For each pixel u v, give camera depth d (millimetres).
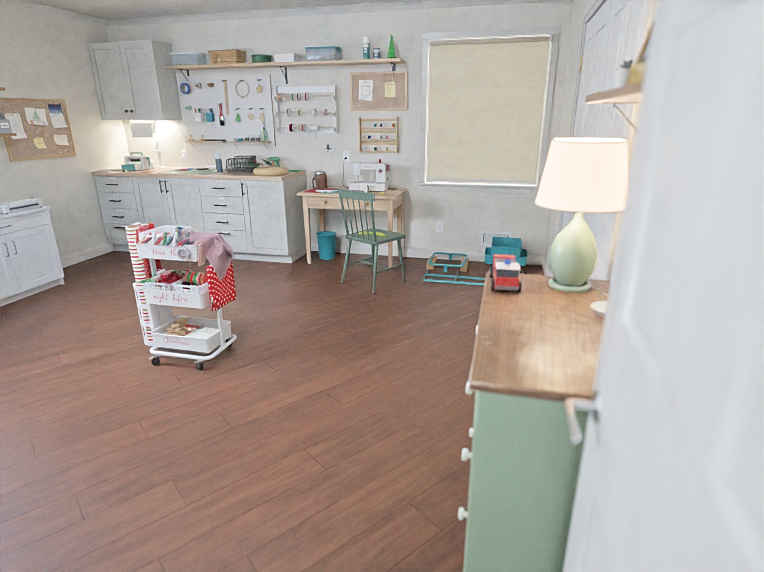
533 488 1228
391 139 4902
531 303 1634
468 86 4573
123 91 5129
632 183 812
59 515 1884
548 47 4403
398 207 5057
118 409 2564
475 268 4883
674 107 641
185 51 5152
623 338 791
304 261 5145
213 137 5371
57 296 4179
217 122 5301
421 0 4399
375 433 2361
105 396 2683
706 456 462
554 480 1205
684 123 599
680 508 512
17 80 4377
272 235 4966
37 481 2061
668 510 544
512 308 1592
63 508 1918
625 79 1488
